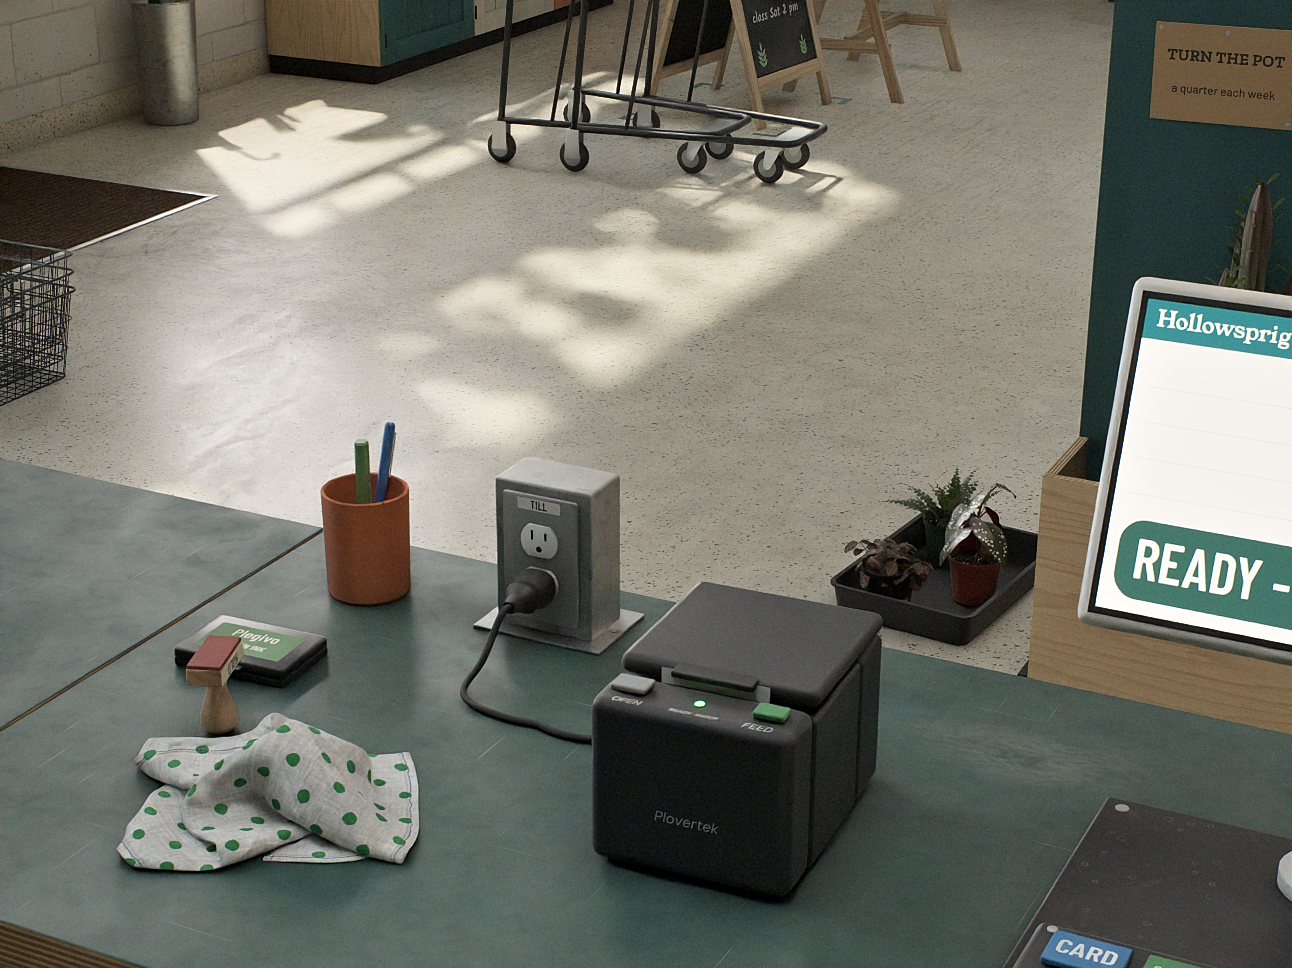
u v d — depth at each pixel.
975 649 3.893
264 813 1.602
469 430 4.876
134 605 1.935
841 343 5.438
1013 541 4.220
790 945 1.460
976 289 5.854
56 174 6.913
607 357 5.333
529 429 4.883
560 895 1.514
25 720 1.741
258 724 1.736
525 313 5.648
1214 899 1.498
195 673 1.679
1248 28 3.386
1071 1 9.817
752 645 1.557
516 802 1.628
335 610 1.928
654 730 1.491
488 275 5.952
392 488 1.961
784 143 6.751
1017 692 1.792
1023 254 6.157
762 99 7.959
